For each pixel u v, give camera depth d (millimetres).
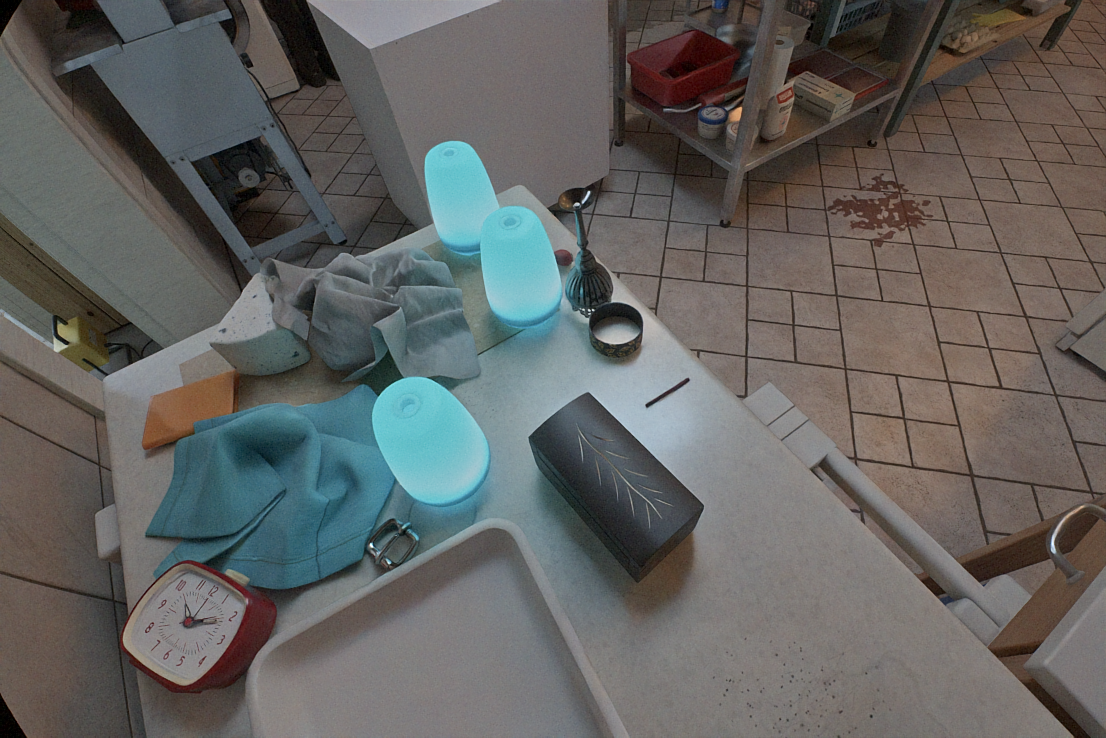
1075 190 1997
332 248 2023
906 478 1367
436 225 661
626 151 2289
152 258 1436
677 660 412
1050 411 1455
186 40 1364
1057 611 481
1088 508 544
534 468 515
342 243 2024
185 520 470
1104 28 2795
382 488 492
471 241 661
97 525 513
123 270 1412
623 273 1860
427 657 420
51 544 524
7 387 580
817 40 2301
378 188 2233
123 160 1425
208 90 1468
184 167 1561
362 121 1672
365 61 1281
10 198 1172
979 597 434
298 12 2793
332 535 475
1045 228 1883
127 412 579
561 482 455
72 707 443
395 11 1323
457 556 449
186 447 519
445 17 1281
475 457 458
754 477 497
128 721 496
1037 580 1203
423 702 402
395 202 1971
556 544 471
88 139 1217
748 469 502
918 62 1995
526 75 1515
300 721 395
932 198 2009
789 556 453
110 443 558
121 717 489
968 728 374
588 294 580
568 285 590
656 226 1992
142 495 519
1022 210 1945
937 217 1945
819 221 1963
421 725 393
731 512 479
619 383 567
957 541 1267
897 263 1818
